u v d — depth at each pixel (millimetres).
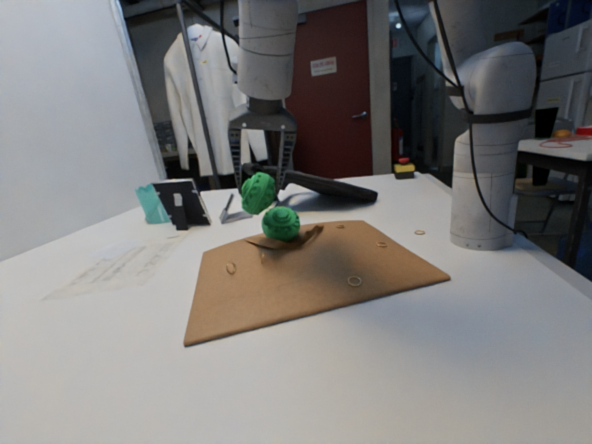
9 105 851
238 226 830
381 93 2881
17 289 608
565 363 273
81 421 282
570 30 2272
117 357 364
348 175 3225
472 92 438
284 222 568
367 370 295
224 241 724
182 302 470
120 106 1262
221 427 257
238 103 1520
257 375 307
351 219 757
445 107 4112
